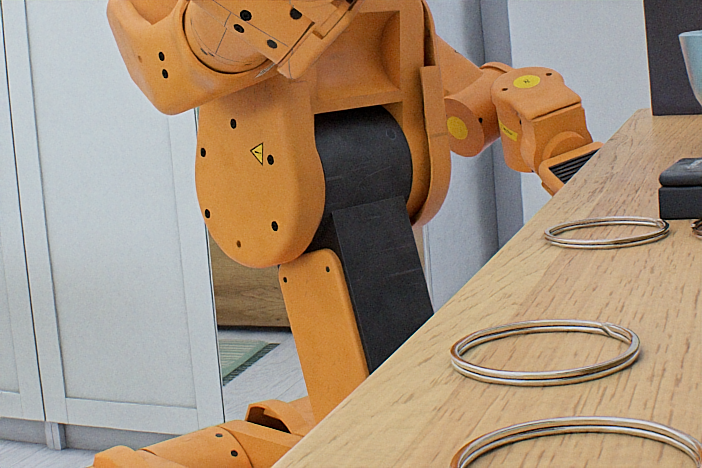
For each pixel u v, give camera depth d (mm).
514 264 394
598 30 2238
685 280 340
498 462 213
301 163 999
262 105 1011
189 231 2207
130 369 2294
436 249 2062
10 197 2387
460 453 211
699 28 852
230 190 1061
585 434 221
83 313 2335
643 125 822
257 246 1034
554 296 341
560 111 1144
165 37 919
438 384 267
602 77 2239
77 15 2299
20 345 2401
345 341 1028
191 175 2199
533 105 1156
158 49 930
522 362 277
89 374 2338
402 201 1097
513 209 2535
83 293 2332
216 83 880
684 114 868
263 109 1011
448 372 276
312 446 233
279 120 996
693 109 861
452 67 1279
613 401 239
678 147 671
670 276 348
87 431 2390
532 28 2290
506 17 2521
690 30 858
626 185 546
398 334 1043
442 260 2094
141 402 2288
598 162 643
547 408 240
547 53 2281
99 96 2287
